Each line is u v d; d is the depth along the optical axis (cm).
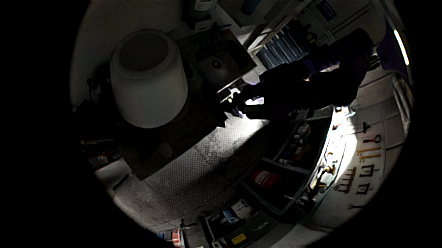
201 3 29.0
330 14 97.3
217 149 118.7
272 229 25.4
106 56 17.1
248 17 45.4
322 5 98.2
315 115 143.6
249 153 134.0
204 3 29.5
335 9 88.6
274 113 18.6
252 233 25.9
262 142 148.2
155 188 58.6
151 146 25.5
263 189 89.1
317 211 36.6
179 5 31.1
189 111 42.9
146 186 52.7
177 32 43.6
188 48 56.5
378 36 49.1
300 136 136.6
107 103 15.2
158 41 13.7
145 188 49.9
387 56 12.8
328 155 77.8
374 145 42.3
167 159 30.8
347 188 33.0
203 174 98.2
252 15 47.6
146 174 22.2
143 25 25.6
